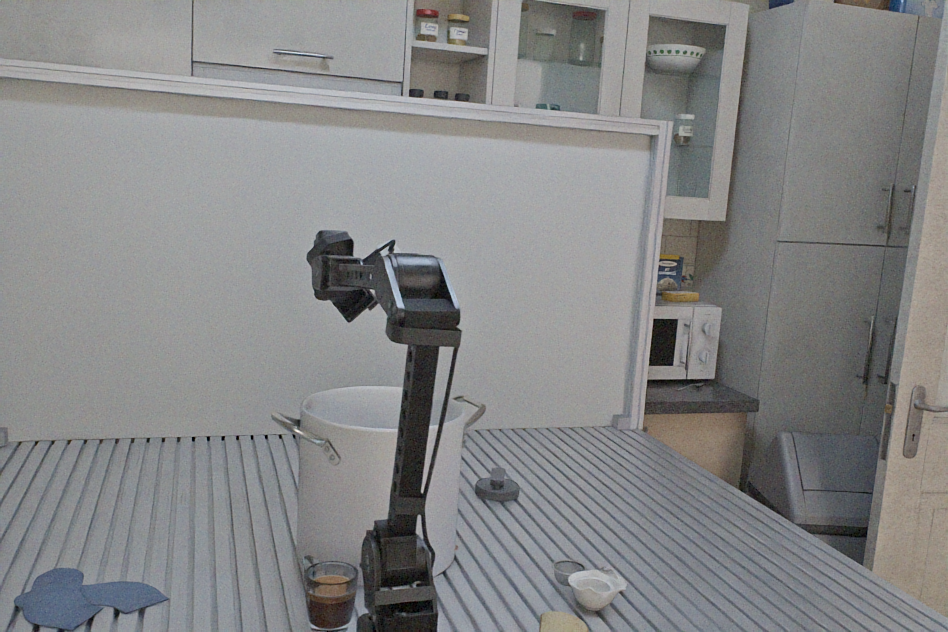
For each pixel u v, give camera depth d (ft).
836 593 5.165
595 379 8.250
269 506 5.878
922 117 9.915
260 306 7.222
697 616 4.755
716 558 5.531
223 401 7.267
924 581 8.073
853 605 5.032
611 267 8.098
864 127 9.707
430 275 3.795
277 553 5.179
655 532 5.873
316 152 7.141
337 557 4.826
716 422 9.480
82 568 4.851
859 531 8.441
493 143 7.565
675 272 10.686
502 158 7.611
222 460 6.717
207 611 4.467
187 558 5.041
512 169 7.655
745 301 10.200
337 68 8.450
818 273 9.859
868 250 10.010
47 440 7.471
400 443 3.829
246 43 8.167
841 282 9.974
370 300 5.543
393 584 3.973
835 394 10.222
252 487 6.201
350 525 4.776
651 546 5.639
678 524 6.041
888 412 7.714
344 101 7.014
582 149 7.814
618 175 7.960
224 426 7.305
